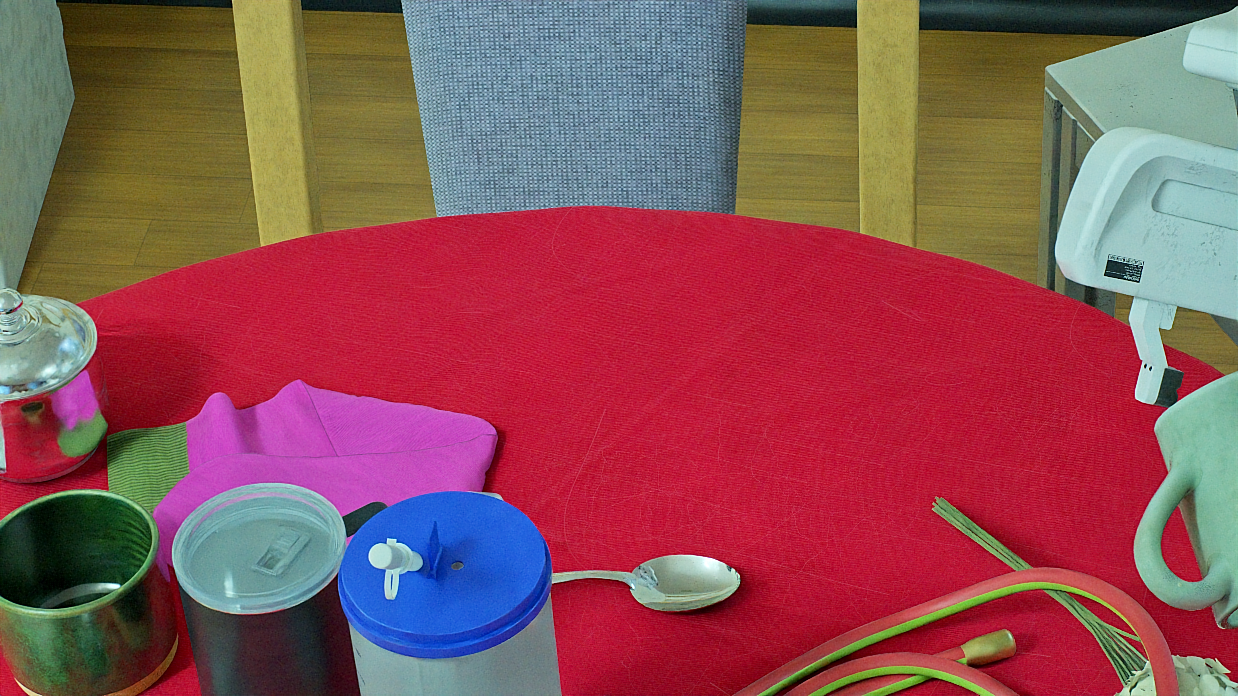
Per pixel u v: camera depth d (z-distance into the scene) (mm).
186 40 3464
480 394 1843
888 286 1897
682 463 1789
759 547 1735
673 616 1698
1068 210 1446
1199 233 1425
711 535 1744
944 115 3285
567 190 2129
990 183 3195
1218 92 2023
